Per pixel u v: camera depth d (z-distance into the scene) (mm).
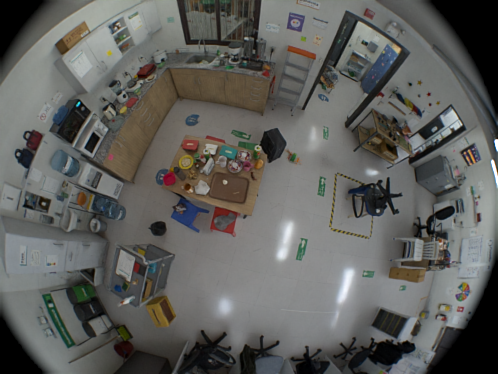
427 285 1640
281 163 2516
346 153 2618
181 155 1719
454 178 1421
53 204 1198
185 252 2106
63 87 889
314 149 2612
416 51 637
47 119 848
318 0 851
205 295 1928
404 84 1235
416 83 1051
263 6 1182
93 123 1386
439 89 755
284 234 2201
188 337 1687
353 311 1765
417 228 2153
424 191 2433
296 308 1862
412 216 2244
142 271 1257
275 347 1643
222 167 1682
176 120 2750
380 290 1834
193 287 1958
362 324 1646
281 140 2094
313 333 1696
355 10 738
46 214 1076
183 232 2188
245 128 2699
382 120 1949
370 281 1915
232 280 2006
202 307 1868
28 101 484
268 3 1120
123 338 1436
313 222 2250
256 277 2021
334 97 3082
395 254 2026
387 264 1982
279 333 1732
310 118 2821
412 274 1347
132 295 1152
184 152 1730
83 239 1531
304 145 2628
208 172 1623
